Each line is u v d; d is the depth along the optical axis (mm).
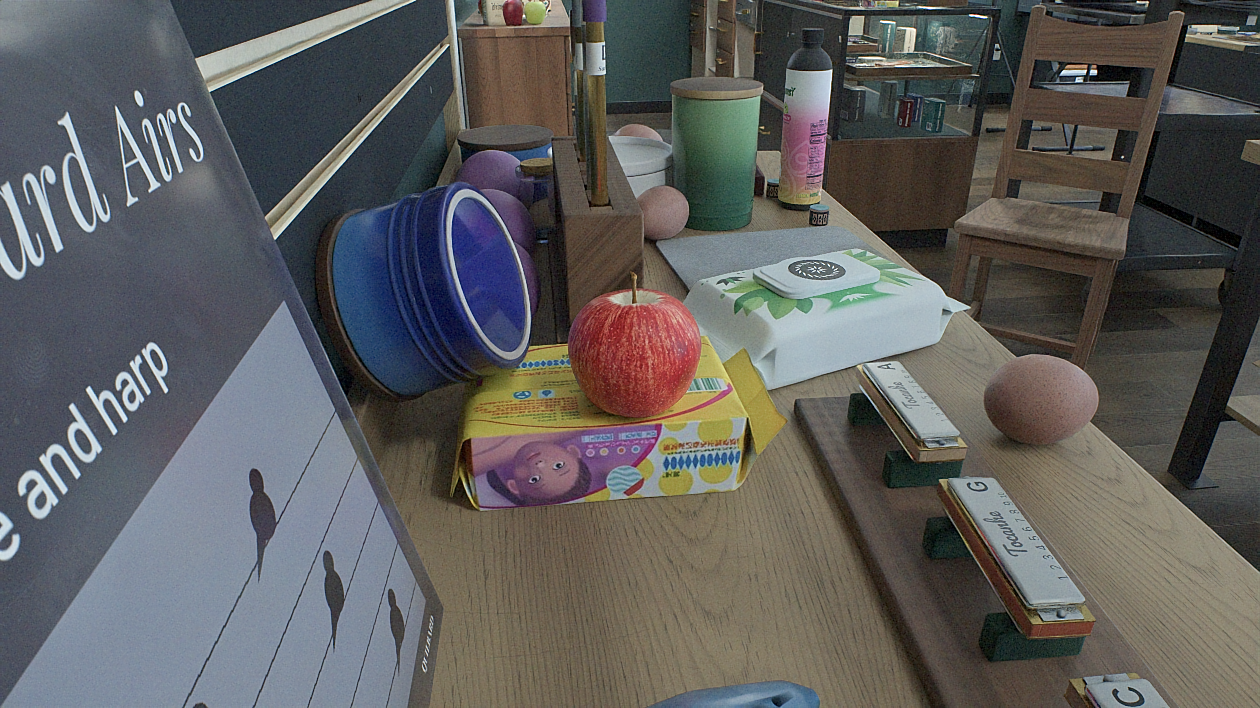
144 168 231
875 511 452
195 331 238
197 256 250
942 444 447
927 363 635
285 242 405
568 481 473
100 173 210
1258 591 406
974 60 6191
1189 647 375
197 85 277
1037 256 2111
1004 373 515
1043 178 2374
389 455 529
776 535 453
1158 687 341
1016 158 2402
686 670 370
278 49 450
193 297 242
